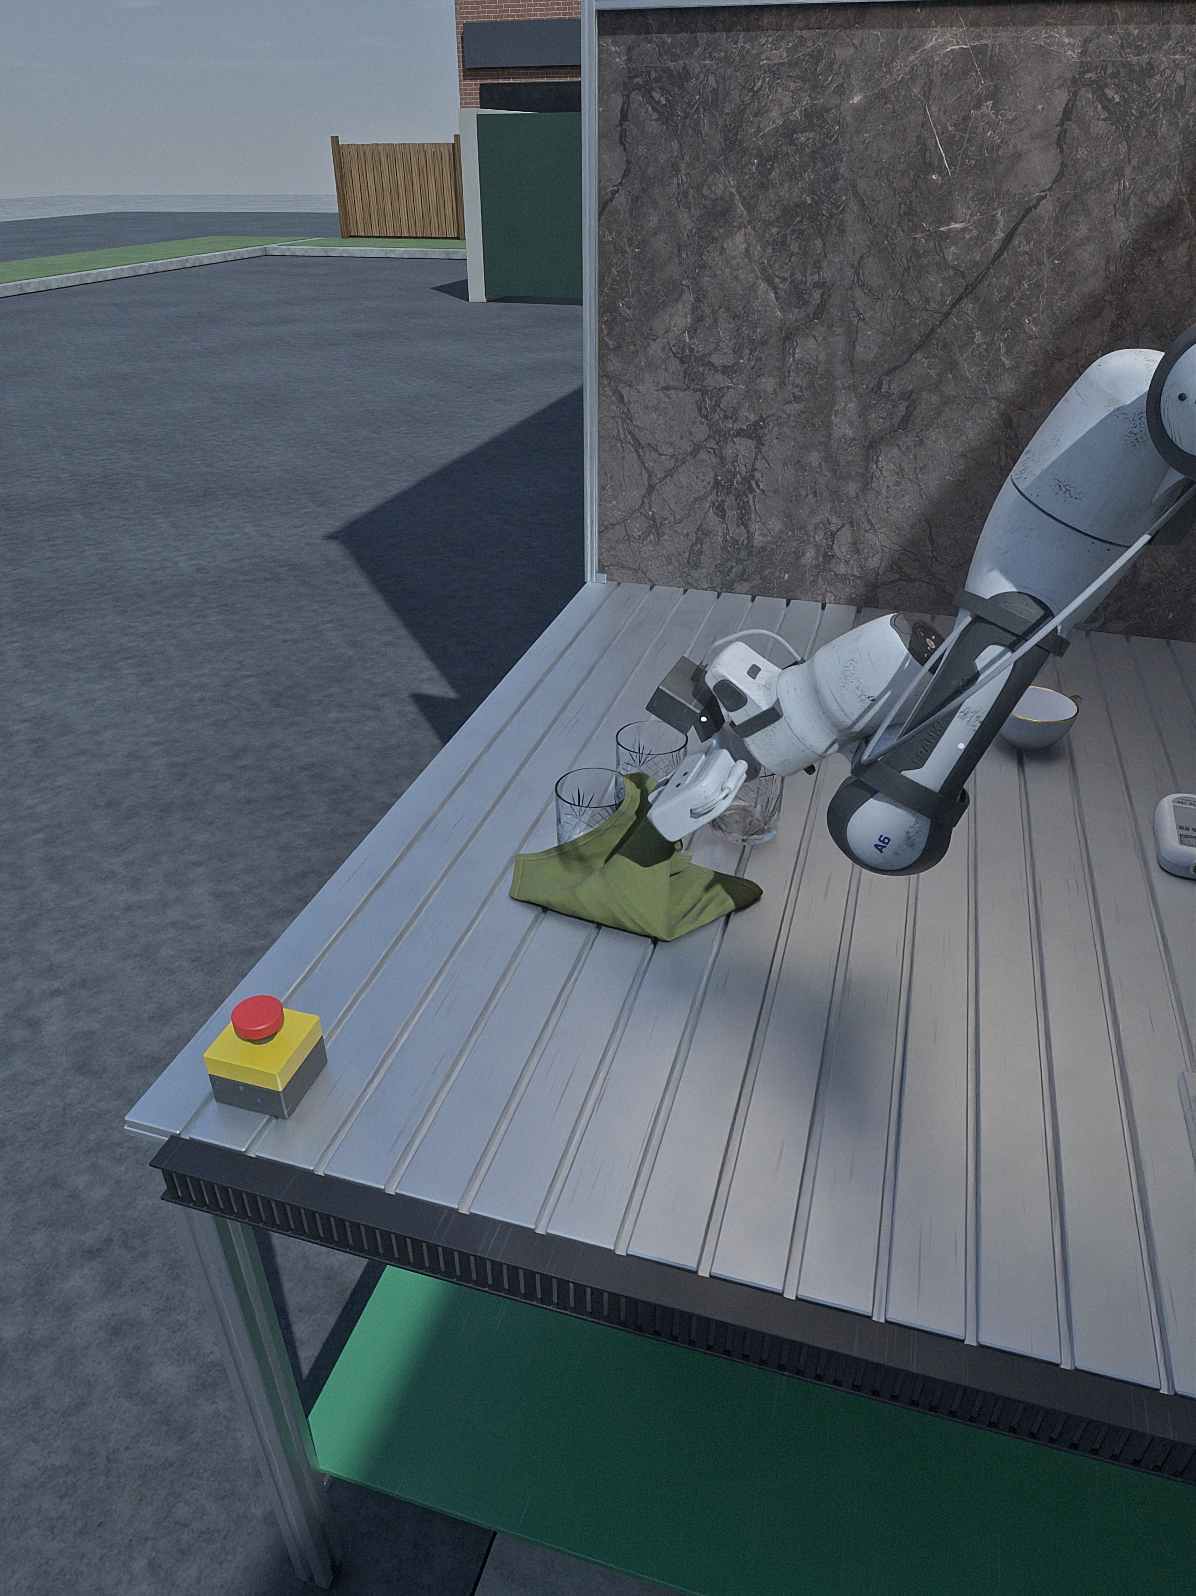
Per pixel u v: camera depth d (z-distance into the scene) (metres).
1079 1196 0.787
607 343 1.693
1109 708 1.471
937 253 1.498
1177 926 1.058
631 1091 0.877
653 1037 0.930
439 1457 1.228
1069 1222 0.767
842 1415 1.268
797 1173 0.806
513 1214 0.776
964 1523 1.165
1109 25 1.316
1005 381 1.556
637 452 1.768
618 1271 0.740
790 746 0.936
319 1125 0.847
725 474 1.745
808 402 1.650
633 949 1.032
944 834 0.840
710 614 1.764
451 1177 0.804
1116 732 1.409
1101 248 1.438
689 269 1.603
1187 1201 0.782
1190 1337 0.691
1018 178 1.425
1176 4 1.287
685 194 1.552
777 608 1.785
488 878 1.132
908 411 1.615
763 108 1.469
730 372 1.661
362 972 1.004
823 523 1.739
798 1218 0.786
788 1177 0.803
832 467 1.690
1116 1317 0.704
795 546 1.772
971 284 1.505
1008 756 1.353
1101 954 1.041
